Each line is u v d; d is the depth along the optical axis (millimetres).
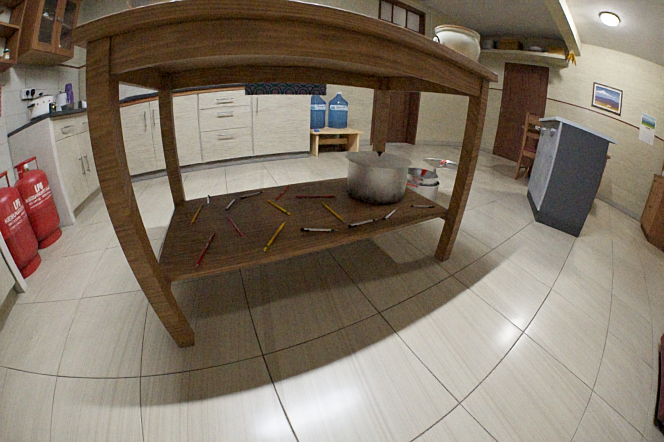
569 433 201
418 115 3811
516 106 3553
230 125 2054
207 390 424
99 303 550
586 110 2237
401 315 725
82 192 1139
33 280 444
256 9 285
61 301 460
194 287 759
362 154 1005
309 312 727
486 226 1327
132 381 360
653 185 1134
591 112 2156
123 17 175
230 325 637
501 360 518
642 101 1123
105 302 566
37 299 383
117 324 508
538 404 338
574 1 1011
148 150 1725
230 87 1889
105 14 1056
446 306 753
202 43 295
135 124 1555
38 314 332
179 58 287
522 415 328
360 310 745
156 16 209
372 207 931
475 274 911
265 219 797
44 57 490
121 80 311
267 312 709
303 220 806
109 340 440
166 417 313
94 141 253
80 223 1008
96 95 223
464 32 547
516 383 428
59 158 810
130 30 209
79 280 602
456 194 872
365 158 942
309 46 387
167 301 449
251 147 2253
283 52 372
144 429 254
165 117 726
